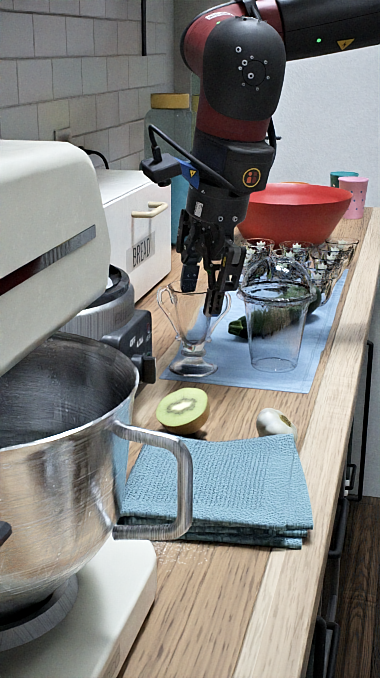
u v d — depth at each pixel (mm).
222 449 873
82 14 1731
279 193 1931
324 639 800
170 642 621
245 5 1070
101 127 1888
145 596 628
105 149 1923
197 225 1088
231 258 1028
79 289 541
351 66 2321
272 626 639
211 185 1019
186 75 2436
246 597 672
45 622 571
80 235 533
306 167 2431
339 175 2203
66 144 524
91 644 558
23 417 672
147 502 767
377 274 1636
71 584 608
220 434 955
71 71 1700
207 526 751
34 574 508
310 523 746
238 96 961
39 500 489
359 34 1107
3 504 478
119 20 1944
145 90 2171
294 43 1099
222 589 682
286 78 2372
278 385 1091
